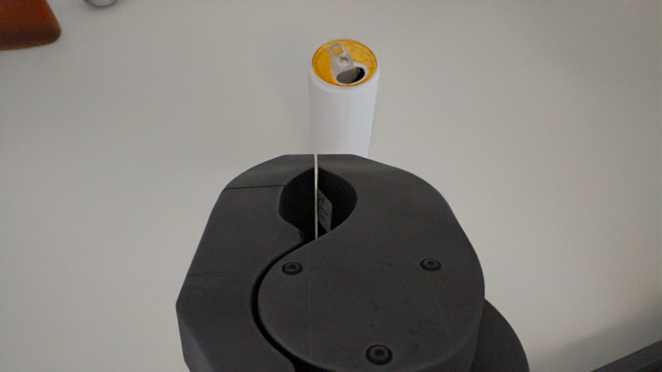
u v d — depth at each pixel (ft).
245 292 0.319
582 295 1.487
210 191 1.647
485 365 0.321
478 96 1.880
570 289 1.496
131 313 1.433
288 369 0.262
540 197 1.659
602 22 2.109
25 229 1.562
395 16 2.098
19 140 1.737
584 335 1.425
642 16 2.136
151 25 2.044
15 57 1.941
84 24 2.042
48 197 1.623
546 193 1.667
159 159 1.707
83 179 1.661
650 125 1.826
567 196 1.663
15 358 1.361
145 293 1.465
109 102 1.832
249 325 0.292
